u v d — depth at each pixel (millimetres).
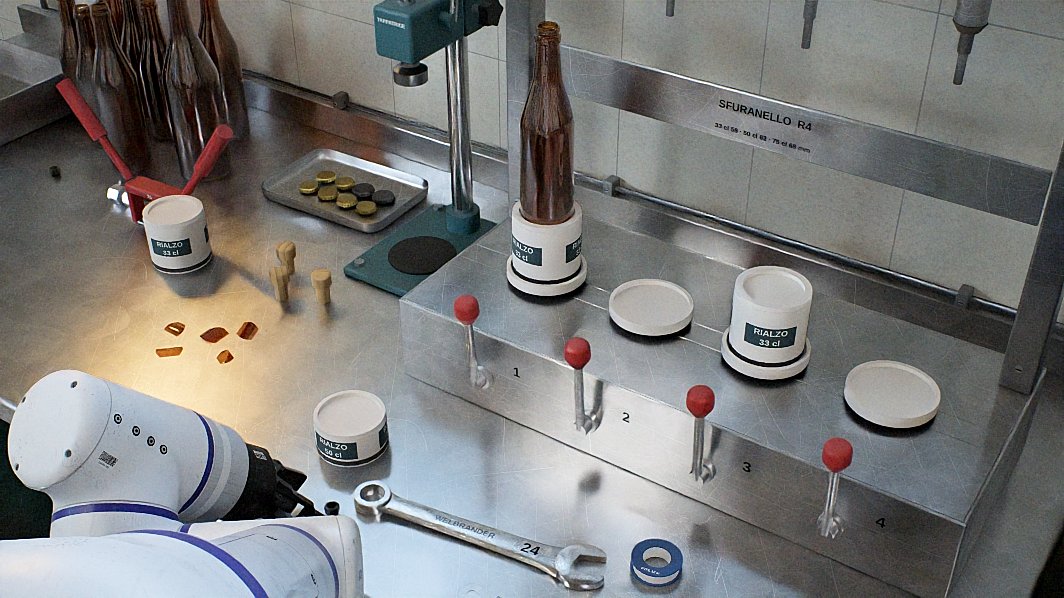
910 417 1217
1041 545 1253
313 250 1714
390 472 1344
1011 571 1224
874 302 1576
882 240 1548
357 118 1951
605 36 1634
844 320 1386
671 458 1296
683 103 1344
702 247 1689
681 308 1380
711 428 1242
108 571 423
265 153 1949
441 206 1776
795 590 1205
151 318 1582
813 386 1289
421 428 1404
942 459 1196
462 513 1293
